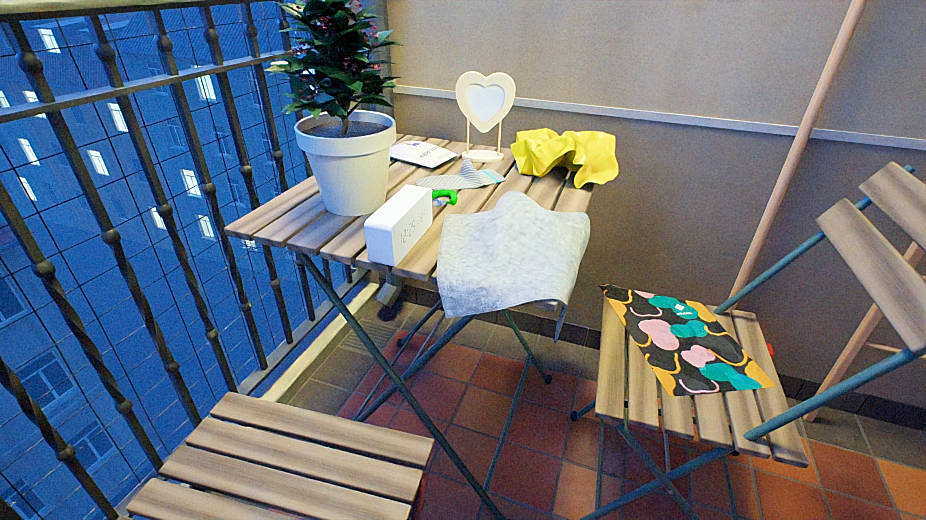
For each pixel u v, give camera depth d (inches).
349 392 54.04
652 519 42.15
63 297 29.66
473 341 61.70
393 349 60.17
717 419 30.10
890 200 28.83
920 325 22.67
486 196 35.48
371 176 30.80
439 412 51.78
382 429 28.96
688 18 39.45
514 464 46.54
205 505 24.73
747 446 28.41
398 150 40.95
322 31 27.65
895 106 37.65
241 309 45.57
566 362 58.69
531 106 47.63
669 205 48.01
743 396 31.75
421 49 48.81
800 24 37.10
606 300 40.71
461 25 46.17
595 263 54.51
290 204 33.65
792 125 40.78
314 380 55.52
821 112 39.57
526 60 45.73
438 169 39.87
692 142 44.19
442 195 35.06
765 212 43.88
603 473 45.96
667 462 33.97
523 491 44.16
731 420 30.18
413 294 67.37
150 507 24.59
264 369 50.43
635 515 42.43
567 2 41.96
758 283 36.77
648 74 42.65
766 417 30.27
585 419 51.42
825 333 49.20
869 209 41.92
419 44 48.61
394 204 27.63
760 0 37.20
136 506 24.62
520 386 50.22
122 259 32.94
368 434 28.63
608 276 54.80
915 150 38.57
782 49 38.31
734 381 32.82
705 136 43.53
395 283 63.21
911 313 23.42
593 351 60.50
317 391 54.06
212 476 26.14
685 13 39.34
